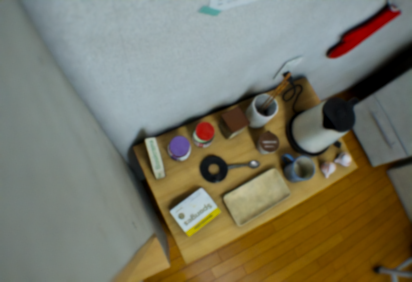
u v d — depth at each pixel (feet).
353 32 2.692
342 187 6.404
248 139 3.254
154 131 3.013
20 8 0.784
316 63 3.431
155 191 2.921
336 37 2.821
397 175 6.419
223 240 2.888
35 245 0.353
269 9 1.725
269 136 3.083
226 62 2.208
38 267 0.331
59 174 0.616
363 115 6.219
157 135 3.203
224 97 3.036
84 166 0.930
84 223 0.642
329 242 5.976
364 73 6.033
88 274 0.504
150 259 2.718
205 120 3.236
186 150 2.851
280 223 5.931
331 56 3.143
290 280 5.610
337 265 5.852
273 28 2.006
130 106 2.144
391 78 7.223
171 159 3.045
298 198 3.149
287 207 3.099
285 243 5.823
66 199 0.589
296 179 2.984
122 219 1.233
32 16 0.942
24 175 0.420
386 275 5.949
